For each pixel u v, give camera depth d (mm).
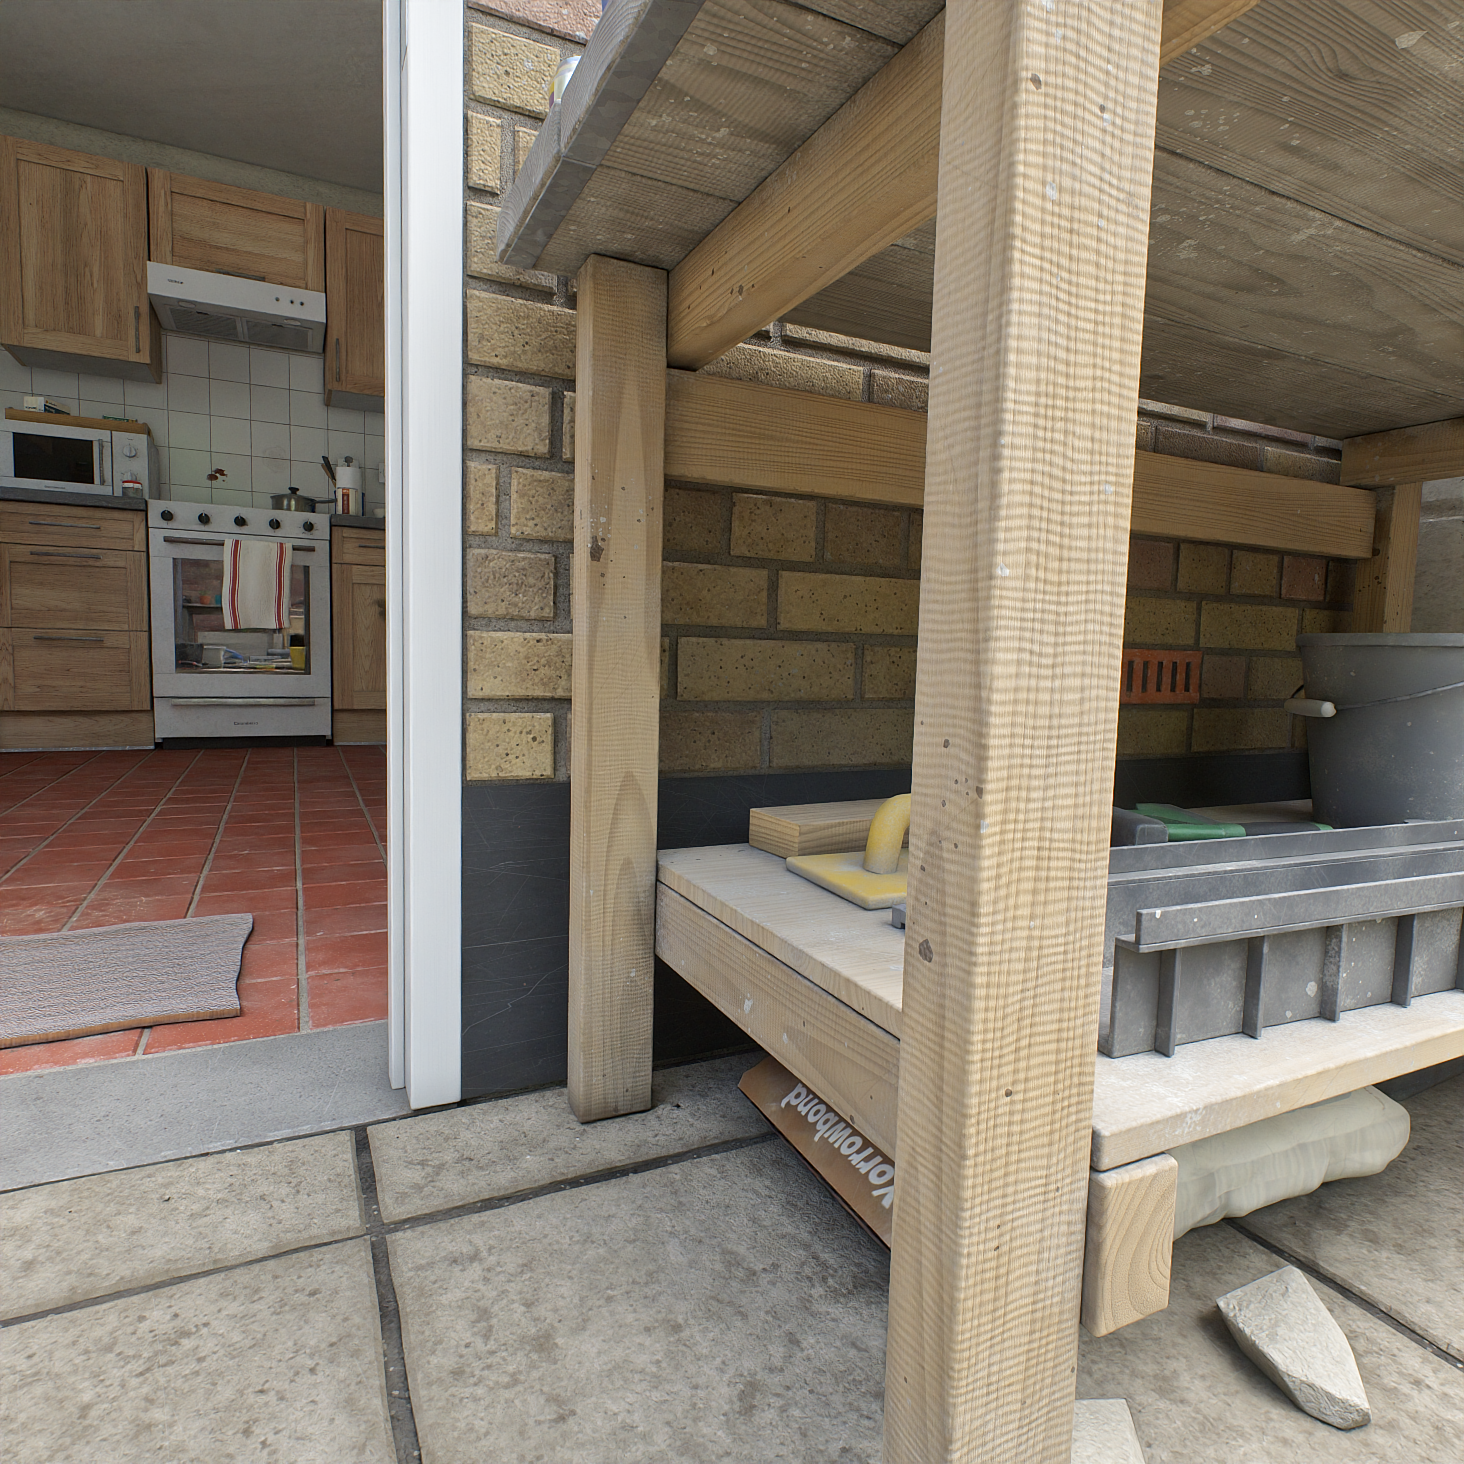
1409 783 1012
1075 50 325
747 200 656
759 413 865
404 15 772
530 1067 890
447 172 782
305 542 3484
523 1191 730
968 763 344
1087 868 365
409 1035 843
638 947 834
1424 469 1217
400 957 870
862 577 1013
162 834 1965
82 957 1191
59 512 3160
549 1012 894
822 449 899
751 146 595
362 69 3152
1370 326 879
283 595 3408
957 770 349
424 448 793
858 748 1029
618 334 775
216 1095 861
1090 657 355
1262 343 934
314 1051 958
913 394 1020
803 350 958
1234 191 635
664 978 948
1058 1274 378
